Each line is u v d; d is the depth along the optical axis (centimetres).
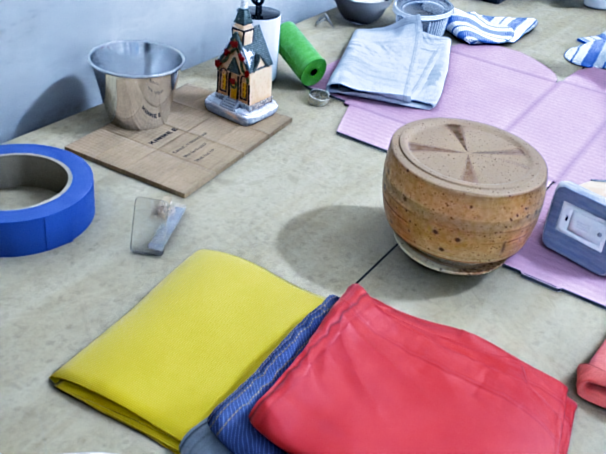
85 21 75.3
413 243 54.8
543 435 42.5
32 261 54.5
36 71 72.2
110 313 50.6
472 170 53.8
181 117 74.8
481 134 58.6
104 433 42.4
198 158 68.2
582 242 58.9
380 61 89.7
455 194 51.4
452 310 54.1
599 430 46.0
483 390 43.9
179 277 52.8
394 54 92.0
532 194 52.6
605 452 44.6
